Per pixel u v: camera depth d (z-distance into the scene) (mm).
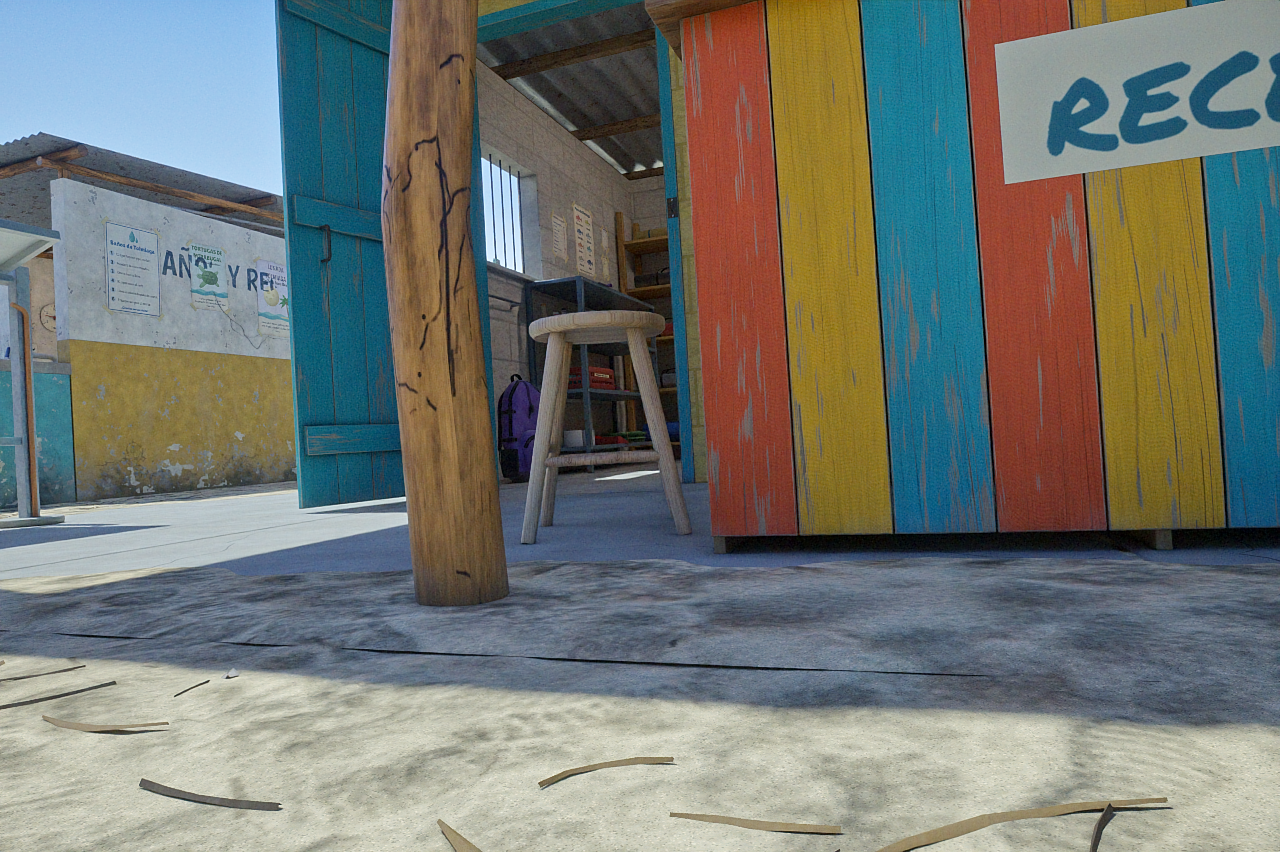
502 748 519
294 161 2741
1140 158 1052
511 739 535
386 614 937
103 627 970
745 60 1234
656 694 620
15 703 665
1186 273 1036
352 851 393
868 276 1174
